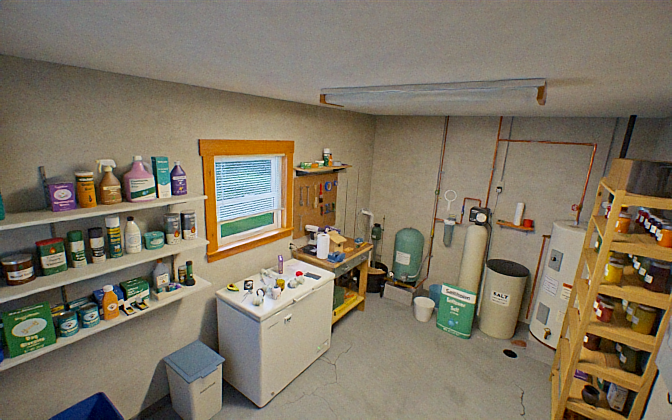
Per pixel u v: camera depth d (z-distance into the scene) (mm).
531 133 3320
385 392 2668
